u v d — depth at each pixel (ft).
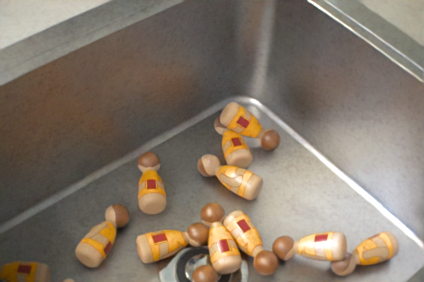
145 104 1.797
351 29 1.590
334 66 1.708
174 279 1.626
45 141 1.606
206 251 1.692
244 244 1.653
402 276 1.670
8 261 1.627
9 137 1.506
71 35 1.501
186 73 1.835
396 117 1.607
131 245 1.690
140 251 1.614
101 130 1.737
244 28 1.865
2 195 1.621
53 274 1.613
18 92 1.434
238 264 1.608
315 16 1.672
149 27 1.601
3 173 1.571
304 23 1.721
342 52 1.656
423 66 1.508
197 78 1.888
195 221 1.756
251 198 1.781
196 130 1.982
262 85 2.018
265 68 1.962
